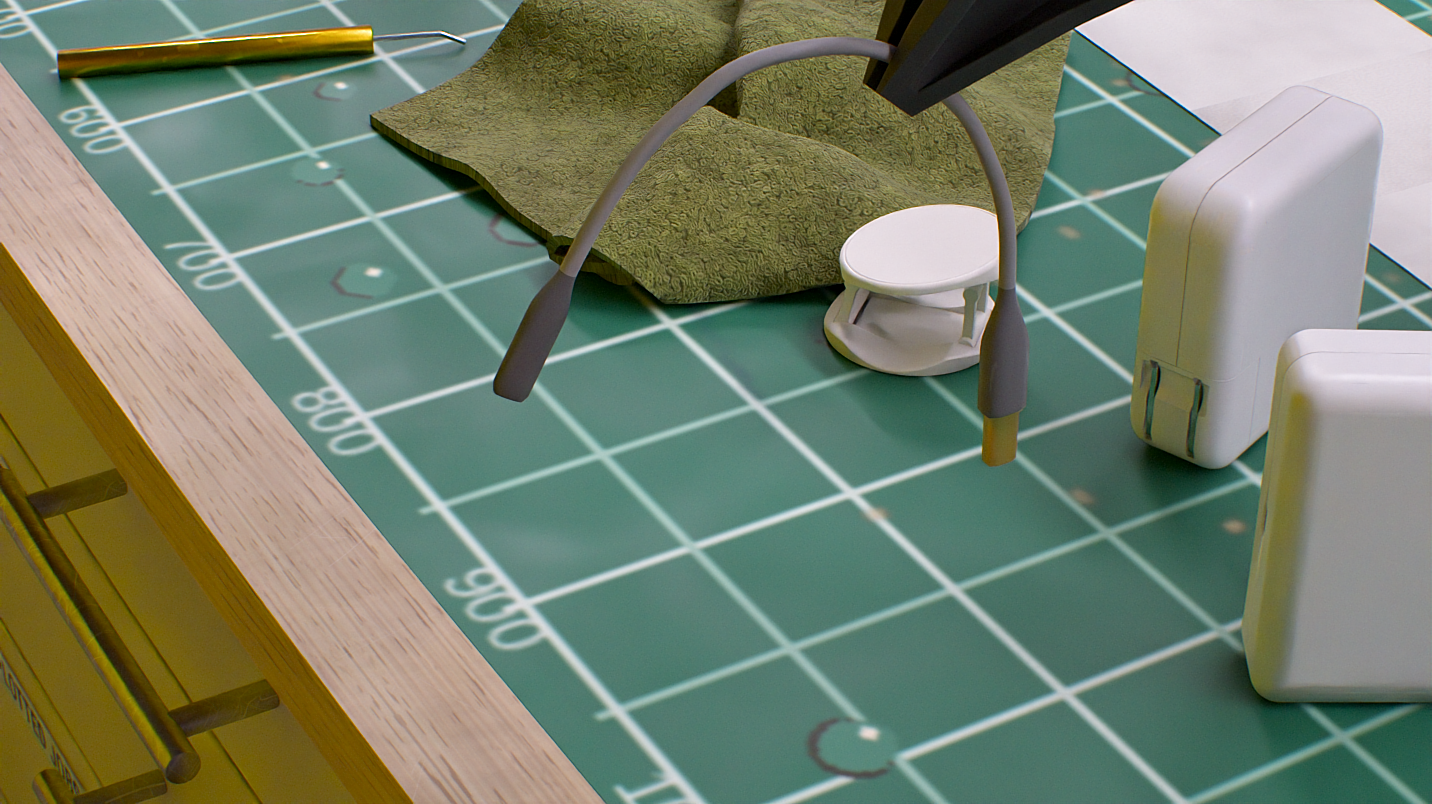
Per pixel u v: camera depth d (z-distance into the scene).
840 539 0.799
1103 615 0.771
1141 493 0.817
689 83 0.984
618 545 0.796
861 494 0.816
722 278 0.891
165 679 1.017
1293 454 0.697
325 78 1.019
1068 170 0.969
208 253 0.921
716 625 0.767
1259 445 0.837
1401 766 0.720
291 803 0.919
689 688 0.746
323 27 1.052
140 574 1.007
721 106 0.980
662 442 0.836
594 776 0.717
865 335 0.877
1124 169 0.970
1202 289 0.789
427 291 0.903
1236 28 1.056
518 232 0.932
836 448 0.834
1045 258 0.922
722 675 0.750
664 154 0.912
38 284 0.906
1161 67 1.029
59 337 0.892
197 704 0.887
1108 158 0.976
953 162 0.952
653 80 0.986
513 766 0.720
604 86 0.990
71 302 0.897
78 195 0.952
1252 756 0.724
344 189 0.955
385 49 1.038
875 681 0.748
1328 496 0.702
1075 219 0.942
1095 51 1.041
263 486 0.817
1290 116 0.817
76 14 1.062
